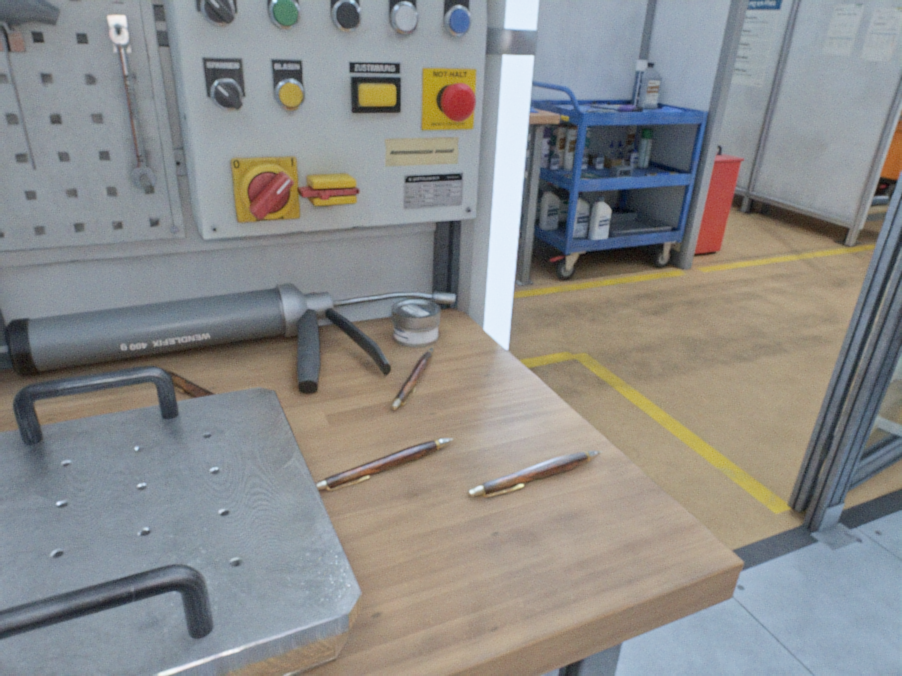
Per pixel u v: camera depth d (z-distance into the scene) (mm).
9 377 683
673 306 3238
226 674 363
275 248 846
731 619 1499
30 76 639
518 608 440
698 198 3564
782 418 2321
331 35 640
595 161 3755
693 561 486
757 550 1714
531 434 629
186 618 350
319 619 369
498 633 421
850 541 1750
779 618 1508
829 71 4321
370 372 727
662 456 2079
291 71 638
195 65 603
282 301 757
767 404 2406
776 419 2313
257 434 530
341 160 696
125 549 411
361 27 648
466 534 502
